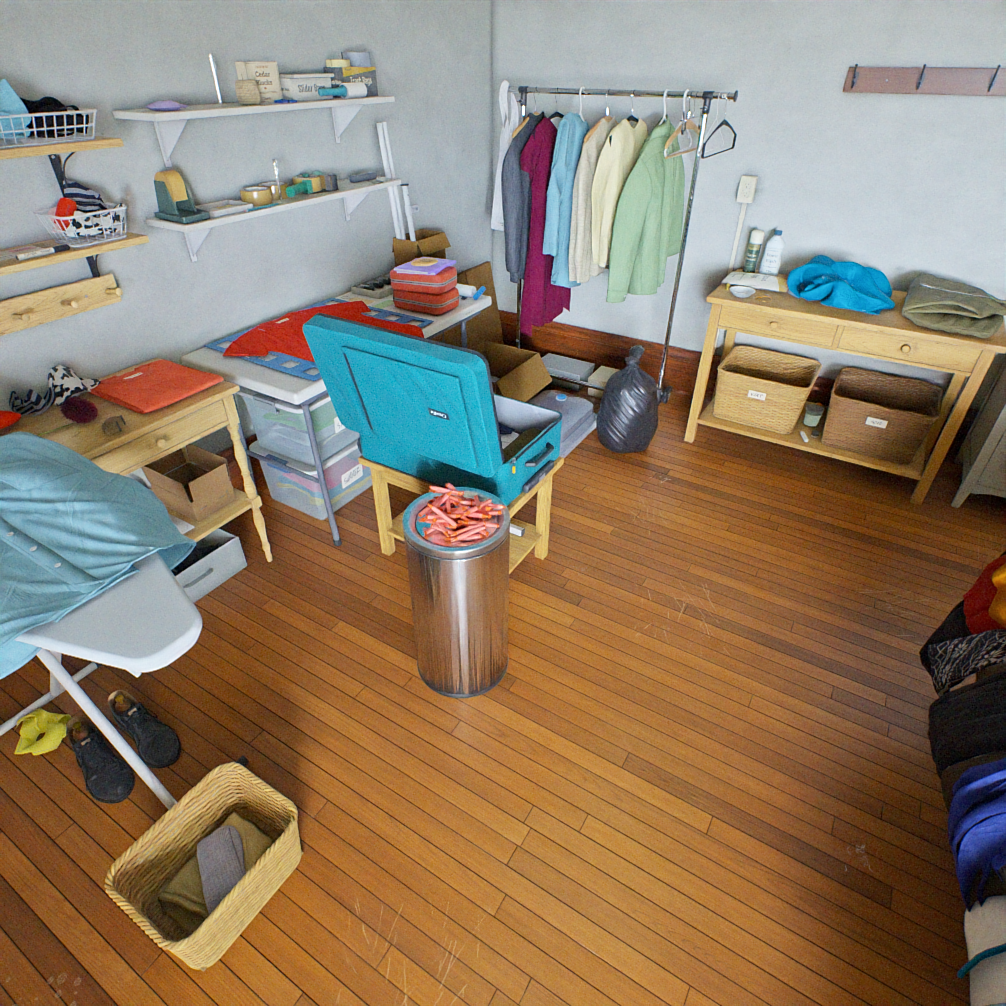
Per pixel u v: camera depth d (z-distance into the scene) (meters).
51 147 1.625
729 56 2.827
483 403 1.669
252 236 2.483
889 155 2.703
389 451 2.155
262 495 2.879
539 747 1.836
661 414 3.527
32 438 1.476
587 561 2.507
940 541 2.611
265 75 2.213
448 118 3.233
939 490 2.916
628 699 1.973
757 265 3.194
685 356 3.617
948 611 2.284
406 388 1.760
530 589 2.376
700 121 2.814
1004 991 1.004
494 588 1.758
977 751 1.261
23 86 1.734
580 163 2.810
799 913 1.482
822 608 2.296
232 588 2.380
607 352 3.867
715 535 2.643
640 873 1.554
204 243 2.322
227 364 2.259
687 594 2.355
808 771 1.775
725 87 2.892
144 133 2.032
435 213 3.379
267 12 2.252
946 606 2.305
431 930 1.453
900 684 2.020
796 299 2.799
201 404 1.978
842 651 2.132
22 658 1.019
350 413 2.040
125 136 1.988
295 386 2.111
